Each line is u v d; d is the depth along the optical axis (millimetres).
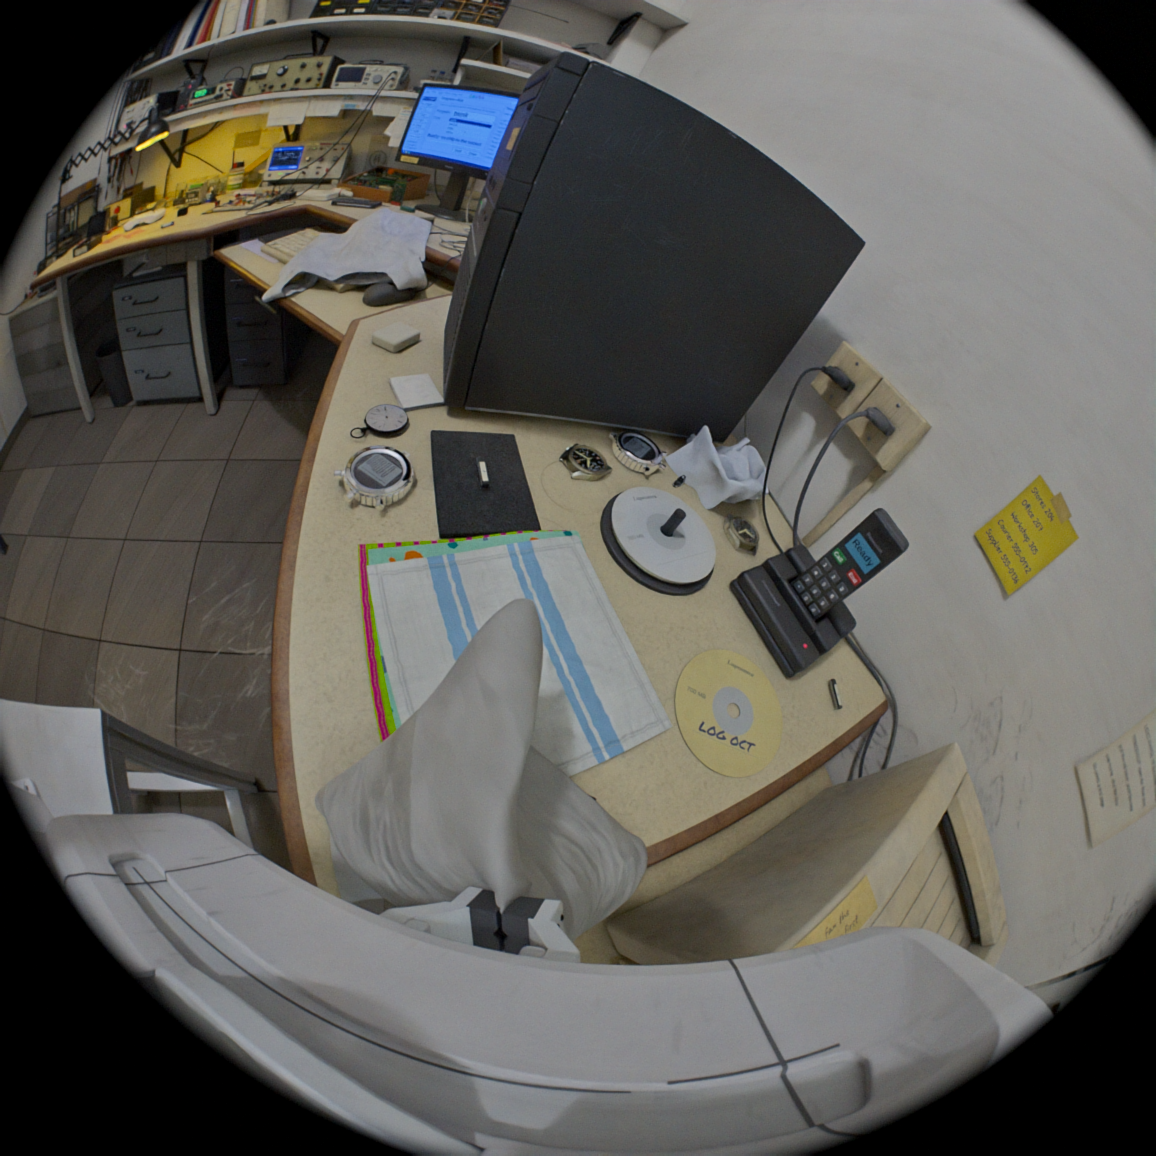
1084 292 172
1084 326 187
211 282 797
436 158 824
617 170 252
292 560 241
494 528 333
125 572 553
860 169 398
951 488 374
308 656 209
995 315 291
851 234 341
